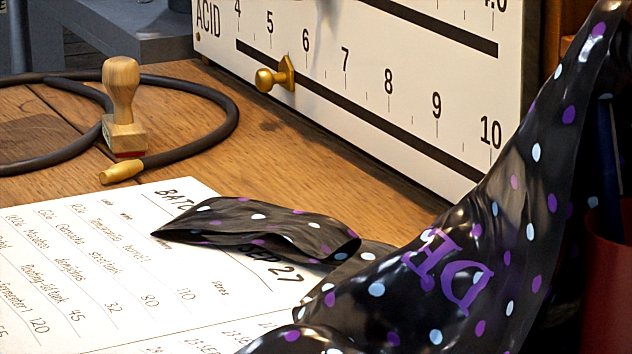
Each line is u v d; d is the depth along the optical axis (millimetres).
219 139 1136
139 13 1676
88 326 790
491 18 887
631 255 659
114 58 1114
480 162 921
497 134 899
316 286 789
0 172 1072
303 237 870
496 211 707
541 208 666
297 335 702
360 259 809
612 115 688
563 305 742
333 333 703
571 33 854
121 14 1673
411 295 725
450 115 945
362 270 742
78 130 1182
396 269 730
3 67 3659
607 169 688
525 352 770
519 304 677
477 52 906
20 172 1079
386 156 1030
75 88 1261
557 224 654
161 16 1661
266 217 902
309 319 753
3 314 801
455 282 718
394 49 999
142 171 1082
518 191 685
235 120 1168
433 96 961
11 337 778
